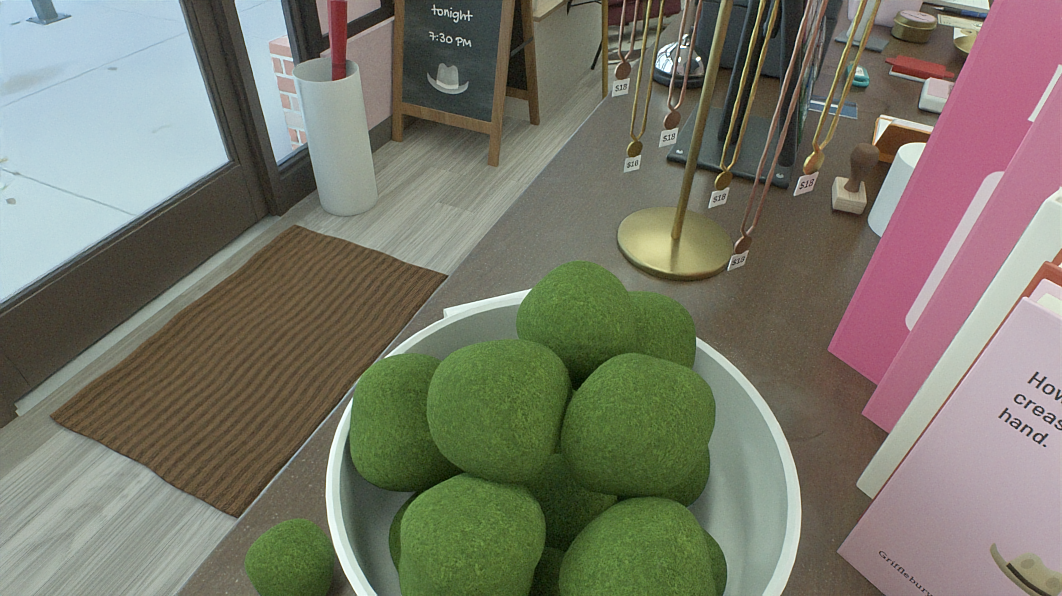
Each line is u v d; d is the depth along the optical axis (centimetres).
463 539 23.0
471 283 54.7
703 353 36.5
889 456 37.8
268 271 192.9
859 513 39.4
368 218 217.1
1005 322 24.7
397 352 35.1
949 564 31.1
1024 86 32.8
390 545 30.6
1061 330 23.1
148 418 150.1
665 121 54.6
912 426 35.7
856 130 80.7
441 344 37.6
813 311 53.8
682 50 86.6
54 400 153.4
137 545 127.0
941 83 87.9
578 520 31.1
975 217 37.4
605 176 69.2
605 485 25.2
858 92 90.1
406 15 233.7
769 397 46.4
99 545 126.6
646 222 61.2
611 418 24.0
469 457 24.5
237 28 175.9
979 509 28.6
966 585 30.7
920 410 34.9
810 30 57.2
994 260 34.2
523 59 251.1
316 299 184.3
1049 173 30.5
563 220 62.5
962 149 36.6
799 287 56.1
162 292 183.9
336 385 160.0
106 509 132.6
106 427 147.2
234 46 176.8
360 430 29.3
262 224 211.2
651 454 24.0
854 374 48.4
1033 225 27.0
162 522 131.1
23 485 135.7
